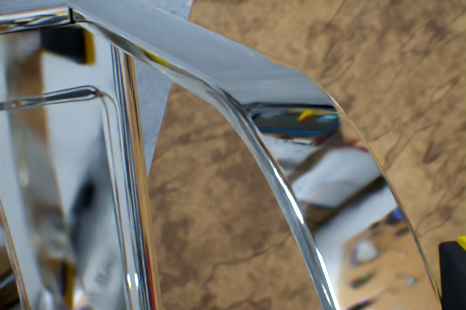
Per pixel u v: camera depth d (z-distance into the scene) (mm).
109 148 197
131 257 202
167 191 381
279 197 109
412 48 363
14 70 189
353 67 368
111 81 195
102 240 200
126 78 196
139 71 1410
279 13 379
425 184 354
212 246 372
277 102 118
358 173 110
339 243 104
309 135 113
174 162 382
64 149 195
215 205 374
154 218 380
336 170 110
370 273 103
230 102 119
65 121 194
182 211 378
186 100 384
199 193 377
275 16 379
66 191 196
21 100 190
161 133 385
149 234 203
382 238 105
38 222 195
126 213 200
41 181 194
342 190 108
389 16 367
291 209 106
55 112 193
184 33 153
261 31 380
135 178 200
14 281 97
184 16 1404
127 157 198
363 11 370
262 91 120
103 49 193
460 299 109
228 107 119
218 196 375
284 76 124
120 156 198
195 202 377
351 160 111
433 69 359
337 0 373
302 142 112
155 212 381
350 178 109
